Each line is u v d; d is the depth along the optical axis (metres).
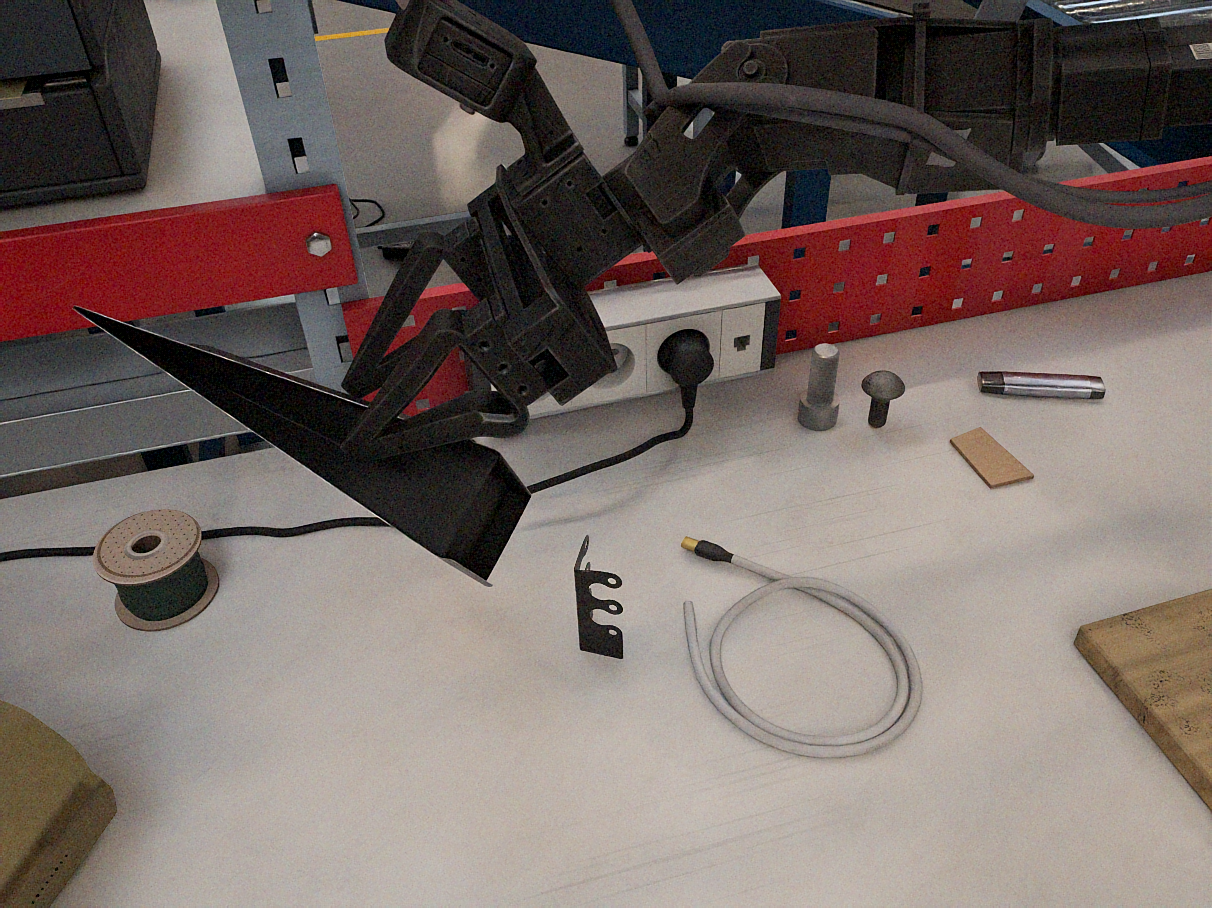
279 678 0.636
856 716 0.604
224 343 0.852
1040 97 0.364
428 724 0.608
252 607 0.679
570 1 1.136
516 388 0.397
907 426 0.800
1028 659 0.631
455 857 0.545
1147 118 0.359
